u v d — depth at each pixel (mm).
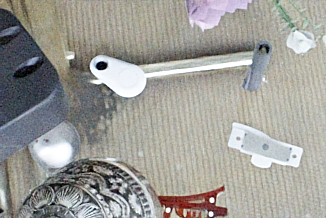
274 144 803
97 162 582
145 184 586
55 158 741
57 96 341
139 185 580
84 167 571
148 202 578
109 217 539
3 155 347
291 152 804
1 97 335
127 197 564
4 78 338
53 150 738
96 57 799
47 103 338
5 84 337
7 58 341
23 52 342
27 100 335
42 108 339
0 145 340
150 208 578
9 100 334
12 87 336
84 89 797
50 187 539
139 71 799
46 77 339
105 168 573
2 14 347
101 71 794
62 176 560
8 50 342
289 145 805
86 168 570
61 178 557
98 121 791
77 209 531
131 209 562
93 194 540
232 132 800
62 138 740
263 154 799
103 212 537
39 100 335
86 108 792
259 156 799
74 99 793
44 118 346
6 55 341
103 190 552
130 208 562
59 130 741
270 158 799
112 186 560
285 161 800
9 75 338
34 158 747
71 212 531
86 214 532
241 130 802
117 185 564
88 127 787
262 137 803
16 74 341
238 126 804
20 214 541
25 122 338
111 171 572
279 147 803
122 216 553
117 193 560
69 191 536
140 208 568
